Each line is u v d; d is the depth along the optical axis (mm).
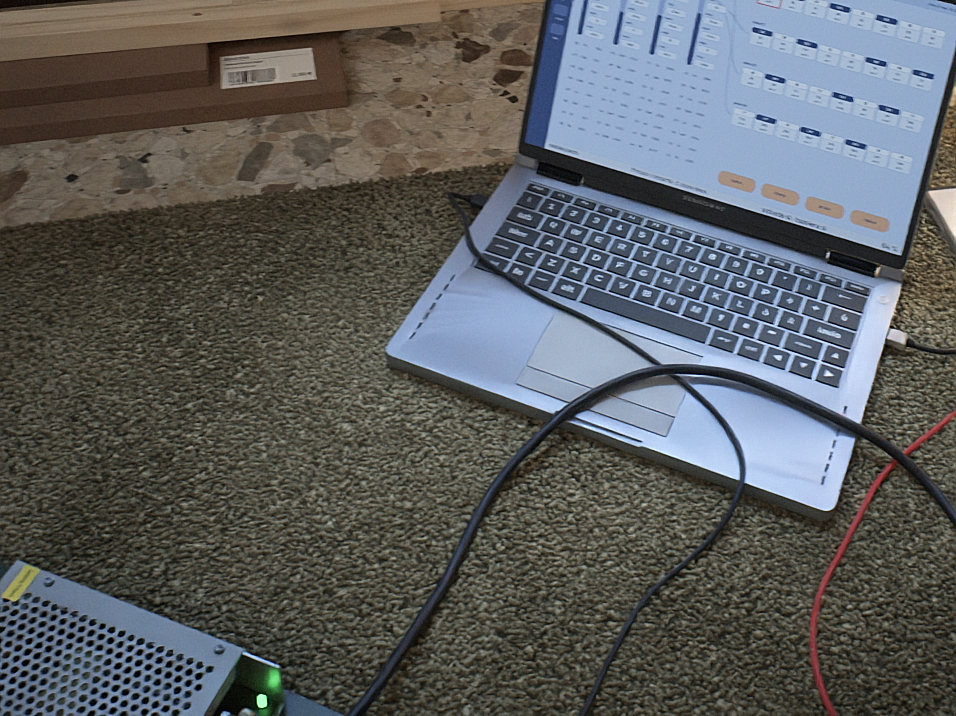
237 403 899
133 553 807
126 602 782
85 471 848
